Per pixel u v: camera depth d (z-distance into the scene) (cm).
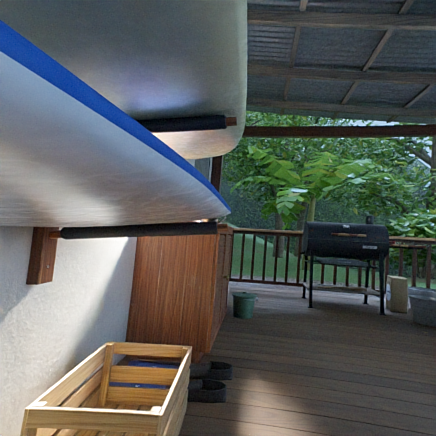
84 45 66.8
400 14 263.7
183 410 130.7
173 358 185.2
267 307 329.3
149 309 186.9
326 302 375.7
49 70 16.9
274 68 353.3
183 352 136.8
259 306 331.4
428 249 405.9
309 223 360.2
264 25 298.2
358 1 260.5
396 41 299.3
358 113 423.7
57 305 121.9
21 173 26.6
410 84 367.7
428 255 405.7
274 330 253.3
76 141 22.2
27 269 105.0
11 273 99.0
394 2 259.9
